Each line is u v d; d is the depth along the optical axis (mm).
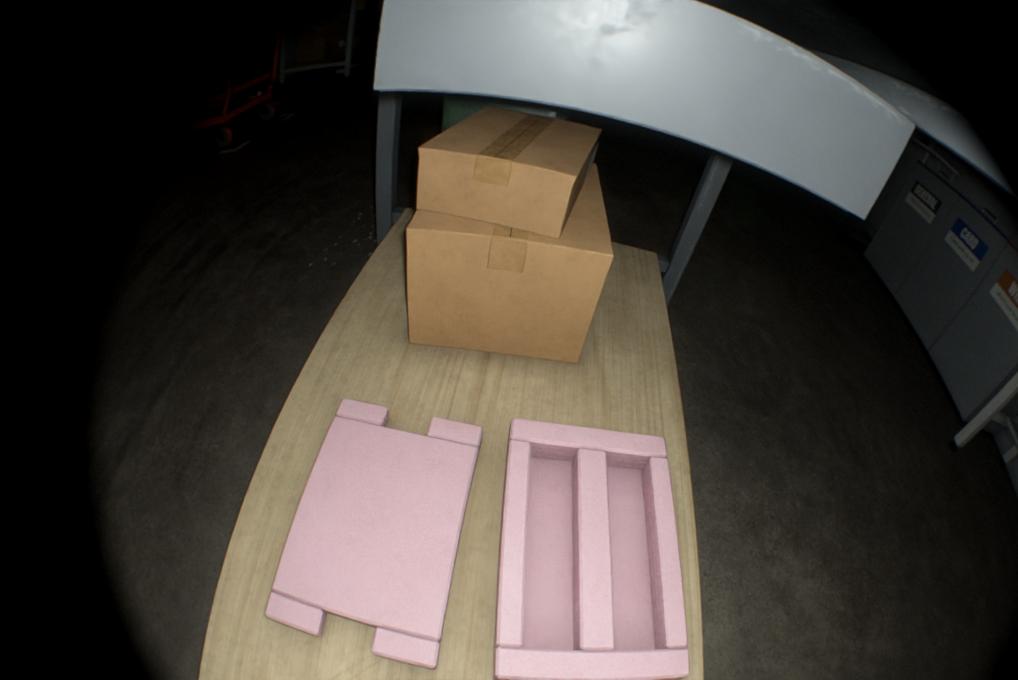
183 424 621
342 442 487
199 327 758
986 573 871
